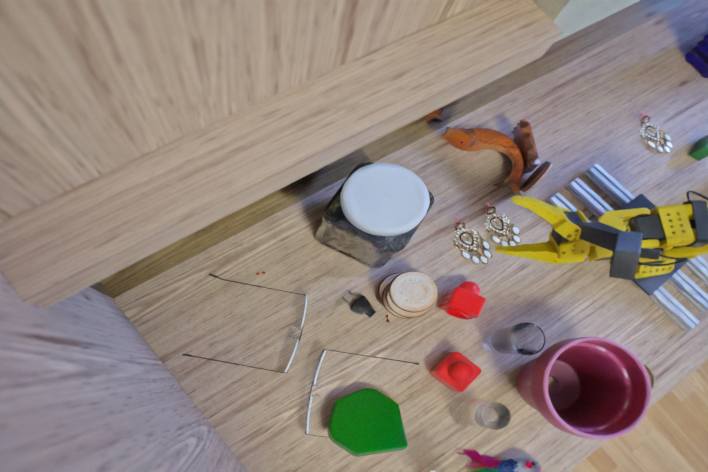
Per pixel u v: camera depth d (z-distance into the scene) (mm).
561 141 899
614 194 865
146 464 356
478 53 480
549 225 850
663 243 618
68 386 332
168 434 468
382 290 766
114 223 394
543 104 917
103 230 391
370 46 456
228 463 616
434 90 463
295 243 789
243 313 750
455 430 739
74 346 406
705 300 828
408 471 716
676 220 605
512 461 713
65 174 375
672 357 811
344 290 778
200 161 416
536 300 810
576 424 686
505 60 484
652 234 609
